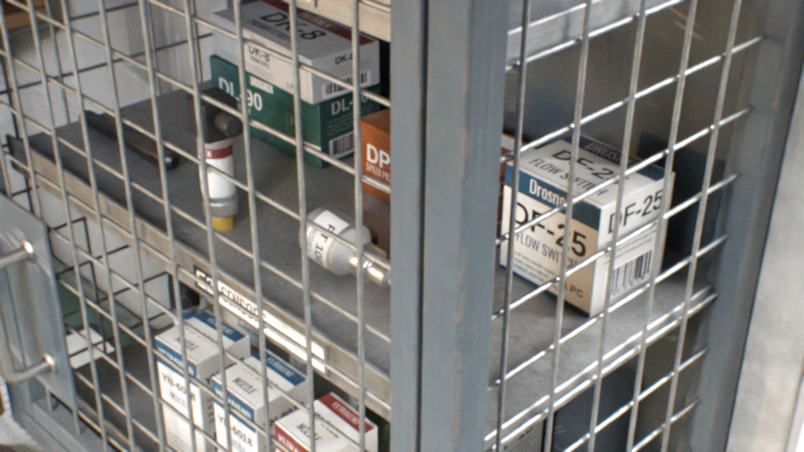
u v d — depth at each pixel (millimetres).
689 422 908
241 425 953
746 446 917
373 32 606
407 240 590
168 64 1354
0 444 1345
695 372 884
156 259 891
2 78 1669
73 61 808
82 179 970
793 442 883
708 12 788
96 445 1062
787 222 814
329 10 626
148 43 726
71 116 1596
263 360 766
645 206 788
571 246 786
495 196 564
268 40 971
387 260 816
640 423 980
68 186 960
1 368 1005
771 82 748
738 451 925
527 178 797
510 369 746
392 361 640
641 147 871
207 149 857
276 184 967
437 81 530
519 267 836
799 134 783
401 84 549
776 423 887
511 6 585
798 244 815
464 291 576
